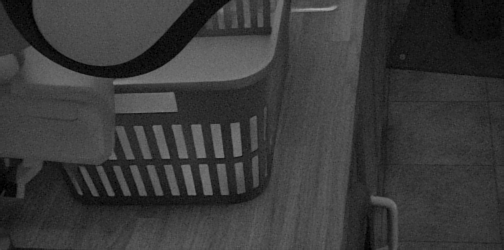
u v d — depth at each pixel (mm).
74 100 581
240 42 1393
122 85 960
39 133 601
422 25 3055
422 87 2784
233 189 1075
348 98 1245
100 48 419
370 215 1621
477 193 2366
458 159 2487
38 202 1143
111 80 610
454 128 2600
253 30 1402
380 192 2415
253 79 949
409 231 2283
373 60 2036
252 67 1331
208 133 1009
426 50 2927
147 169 1068
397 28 3082
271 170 1138
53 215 1118
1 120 590
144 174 1071
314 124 1206
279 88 1183
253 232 1050
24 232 1099
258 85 972
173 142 1026
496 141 2530
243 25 1400
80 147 614
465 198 2356
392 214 1655
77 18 408
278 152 1166
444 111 2671
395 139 2592
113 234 1077
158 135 1221
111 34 414
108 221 1097
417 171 2467
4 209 1139
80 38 415
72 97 576
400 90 2785
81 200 1127
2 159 652
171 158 1046
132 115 1001
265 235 1044
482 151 2502
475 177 2418
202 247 1040
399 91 2781
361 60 1342
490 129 2576
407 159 2513
